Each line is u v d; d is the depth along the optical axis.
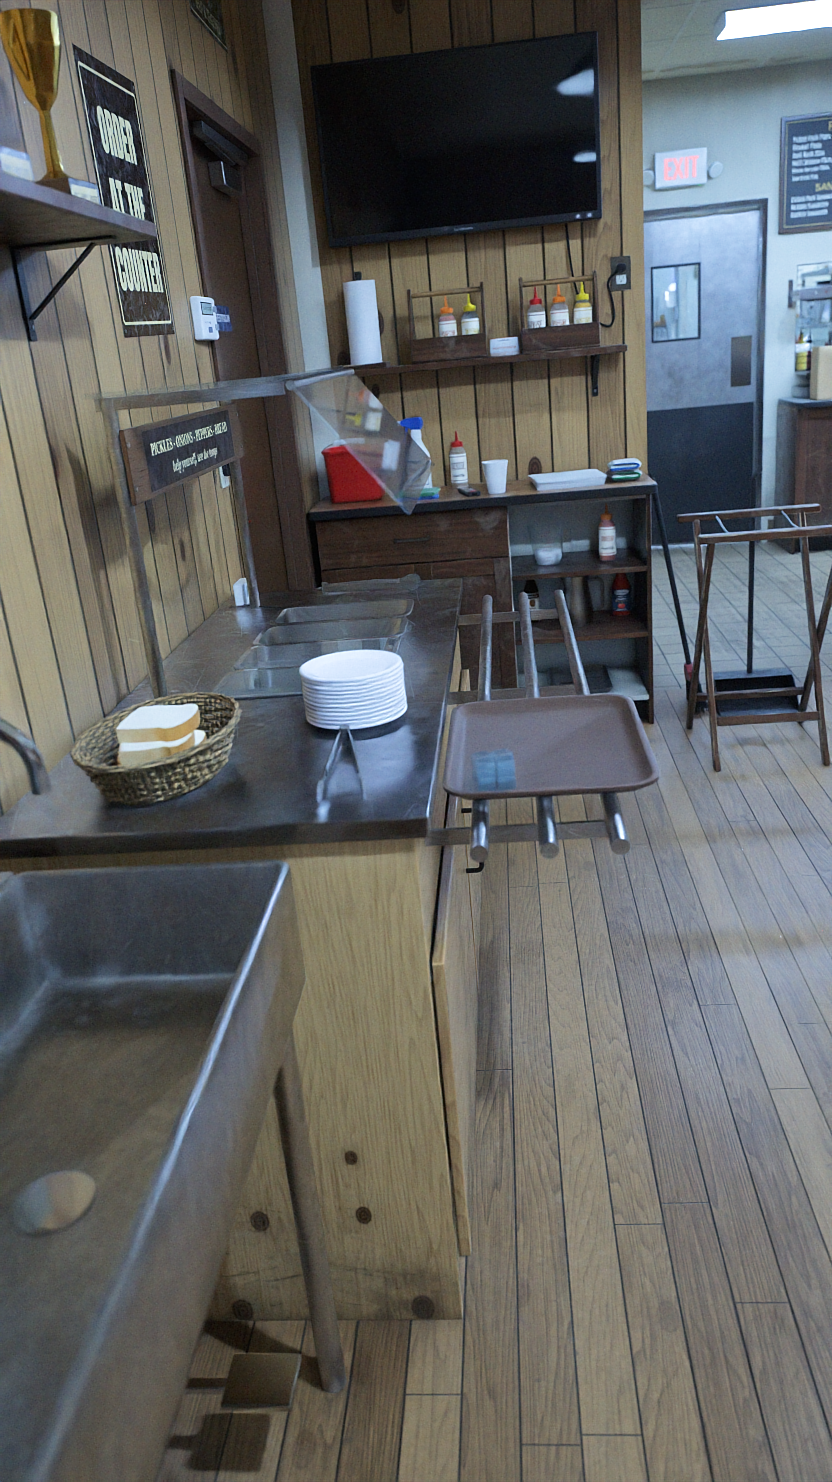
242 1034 1.056
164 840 1.392
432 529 3.847
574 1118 2.065
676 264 6.616
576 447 4.118
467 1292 1.709
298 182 3.866
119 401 1.700
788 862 2.948
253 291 3.569
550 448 4.127
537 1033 2.327
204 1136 0.919
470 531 3.840
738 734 3.885
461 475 4.060
